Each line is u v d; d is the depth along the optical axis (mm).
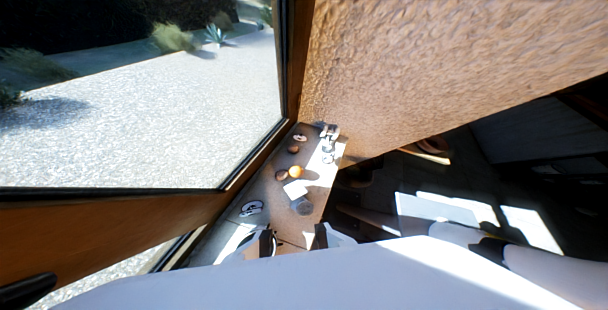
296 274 51
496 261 262
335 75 279
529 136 1610
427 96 258
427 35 180
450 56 192
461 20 159
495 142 1881
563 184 1419
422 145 468
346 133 479
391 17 175
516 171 1785
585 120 1319
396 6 165
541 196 1608
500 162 1727
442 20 164
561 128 1425
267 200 321
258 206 307
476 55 183
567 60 161
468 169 1684
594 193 1462
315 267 54
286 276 51
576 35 143
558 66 168
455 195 1417
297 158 405
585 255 1249
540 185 1721
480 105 241
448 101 254
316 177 377
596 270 189
